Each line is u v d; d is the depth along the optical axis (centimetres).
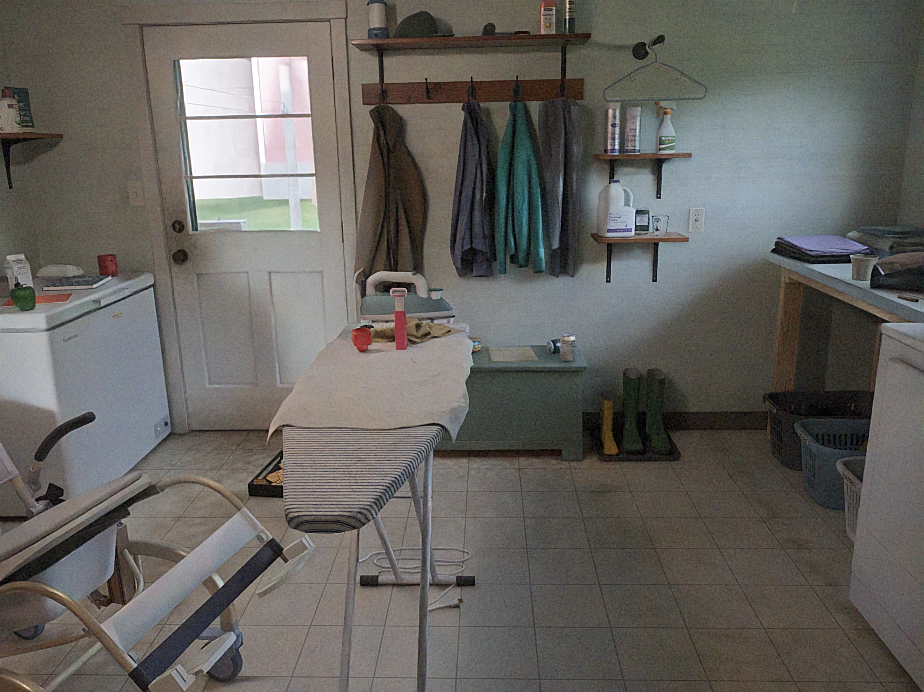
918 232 307.7
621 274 358.5
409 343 200.5
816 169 342.5
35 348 277.2
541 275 360.1
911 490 191.0
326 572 258.5
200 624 161.4
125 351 334.1
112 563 185.1
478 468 338.4
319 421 147.0
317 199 355.3
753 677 204.1
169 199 357.7
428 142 345.9
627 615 231.8
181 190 356.4
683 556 263.8
